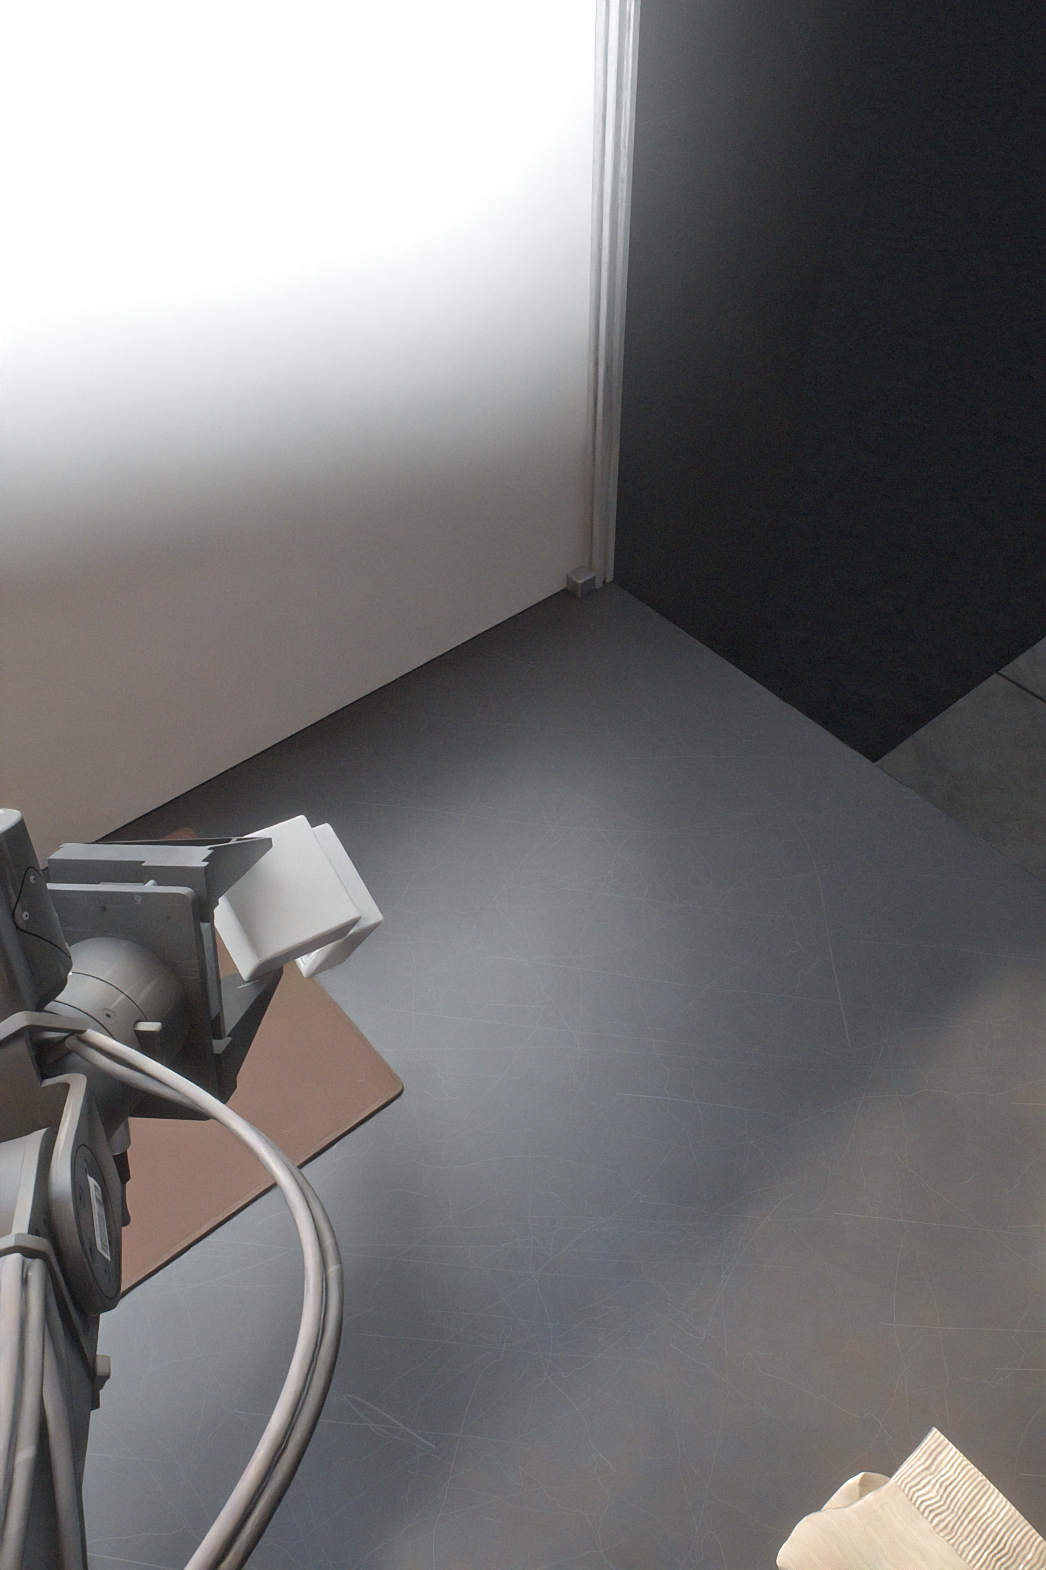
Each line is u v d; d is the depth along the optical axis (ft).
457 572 3.030
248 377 2.309
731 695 3.054
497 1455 1.872
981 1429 1.887
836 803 2.796
